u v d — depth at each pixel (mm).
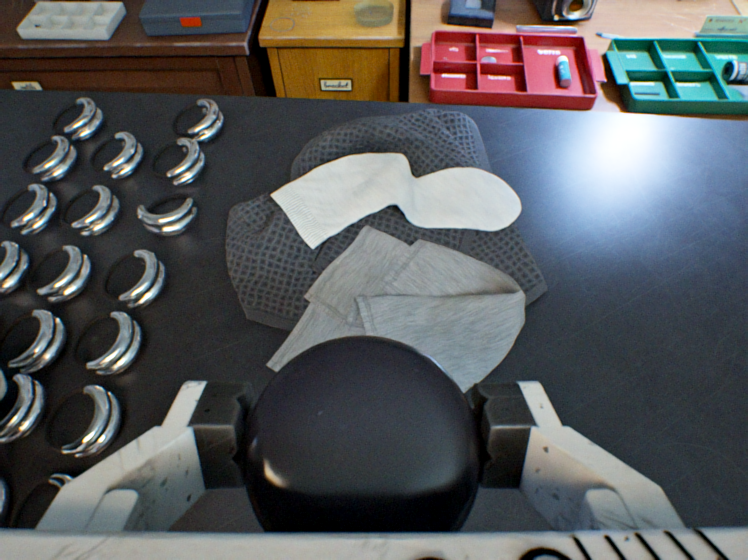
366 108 579
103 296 456
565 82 668
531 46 722
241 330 434
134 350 413
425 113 537
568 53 714
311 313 432
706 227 476
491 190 475
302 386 105
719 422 379
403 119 538
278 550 67
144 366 419
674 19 760
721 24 682
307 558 65
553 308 436
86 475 87
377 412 103
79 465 377
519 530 346
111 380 413
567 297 441
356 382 105
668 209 489
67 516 79
